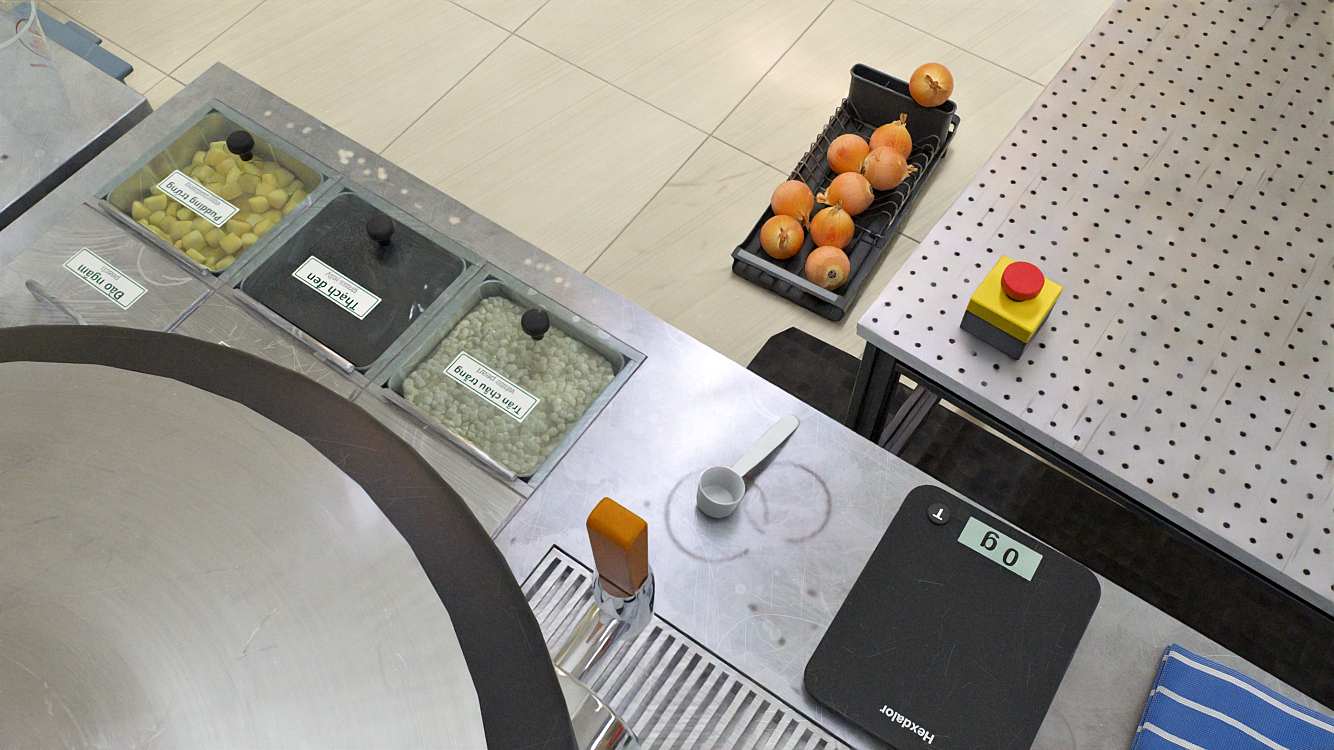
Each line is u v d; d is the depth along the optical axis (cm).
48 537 21.8
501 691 21.1
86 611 20.9
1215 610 175.4
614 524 46.3
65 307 97.3
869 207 214.9
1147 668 84.4
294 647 20.9
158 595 21.2
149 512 22.3
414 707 20.6
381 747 20.1
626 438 94.5
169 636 20.7
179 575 21.5
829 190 209.0
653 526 90.4
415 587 21.9
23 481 22.6
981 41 241.5
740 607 86.9
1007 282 110.9
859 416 134.7
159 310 100.7
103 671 20.3
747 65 237.9
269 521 22.4
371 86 234.6
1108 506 184.5
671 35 242.5
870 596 85.5
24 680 20.2
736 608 86.8
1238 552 105.6
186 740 19.7
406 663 21.0
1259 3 143.2
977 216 125.3
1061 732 82.0
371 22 244.5
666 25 244.1
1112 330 117.4
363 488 23.1
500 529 90.1
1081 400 113.1
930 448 190.0
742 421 95.3
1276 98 134.6
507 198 219.1
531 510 91.1
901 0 248.2
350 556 22.1
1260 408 112.6
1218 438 110.9
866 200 206.9
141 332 25.7
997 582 86.0
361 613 21.5
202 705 20.1
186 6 247.3
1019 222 124.9
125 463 23.0
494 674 21.3
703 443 94.3
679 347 99.2
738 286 208.2
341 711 20.4
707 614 86.6
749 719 82.5
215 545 22.0
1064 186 127.5
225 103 114.4
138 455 23.1
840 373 197.7
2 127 112.7
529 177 221.8
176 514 22.3
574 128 228.5
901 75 236.2
